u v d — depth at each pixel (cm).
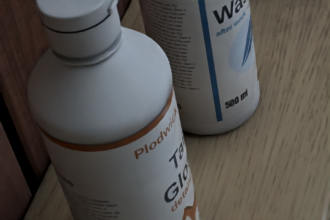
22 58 55.8
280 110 61.2
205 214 55.9
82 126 39.6
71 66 39.5
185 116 59.3
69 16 37.0
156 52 41.9
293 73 63.6
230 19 53.5
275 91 62.6
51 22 37.5
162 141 42.3
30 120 58.0
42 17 37.9
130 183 42.6
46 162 61.1
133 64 40.2
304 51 65.0
